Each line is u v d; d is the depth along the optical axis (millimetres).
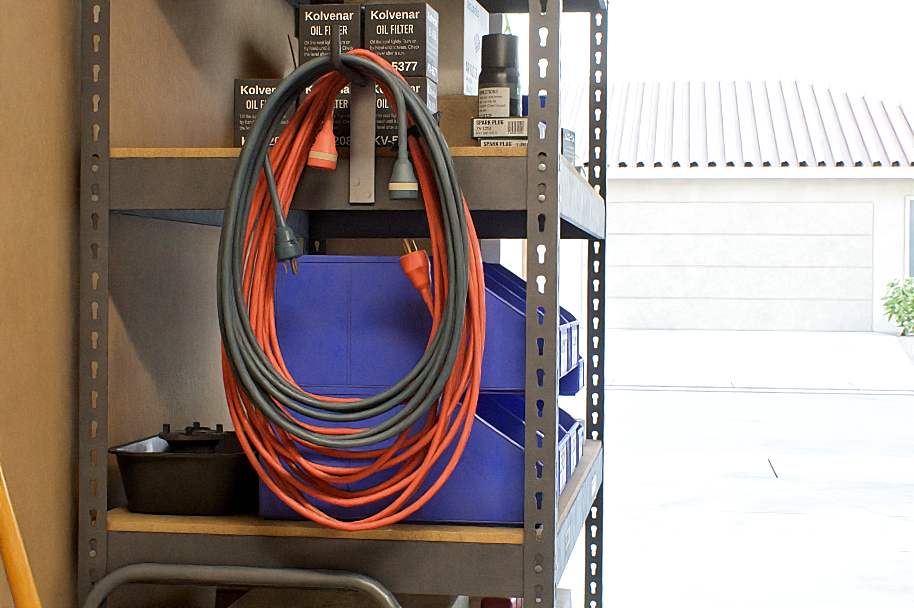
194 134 2513
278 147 1890
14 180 1840
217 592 2373
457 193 1833
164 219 2296
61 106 1976
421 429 1979
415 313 1979
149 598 2323
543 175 1903
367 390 1987
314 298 1998
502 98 2274
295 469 1909
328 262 1994
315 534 1954
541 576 1909
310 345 1999
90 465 1991
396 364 1983
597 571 3116
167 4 2376
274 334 1913
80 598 1995
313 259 1996
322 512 1882
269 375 1828
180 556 1978
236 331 1818
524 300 2384
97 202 1986
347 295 1991
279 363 1908
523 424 2168
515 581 1916
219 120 2648
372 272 1986
